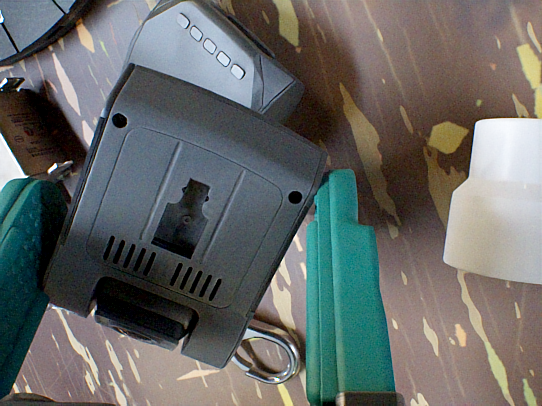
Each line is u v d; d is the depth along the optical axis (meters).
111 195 0.143
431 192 0.212
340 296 0.115
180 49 0.198
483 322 0.216
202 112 0.139
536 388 0.214
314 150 0.147
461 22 0.192
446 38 0.196
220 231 0.146
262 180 0.140
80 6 0.246
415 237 0.219
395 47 0.204
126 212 0.145
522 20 0.185
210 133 0.137
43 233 0.157
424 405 0.236
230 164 0.139
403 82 0.206
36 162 0.267
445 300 0.220
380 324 0.110
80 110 0.274
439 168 0.208
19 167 0.260
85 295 0.153
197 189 0.149
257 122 0.143
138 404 0.310
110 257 0.150
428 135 0.207
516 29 0.186
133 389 0.309
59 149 0.283
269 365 0.265
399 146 0.212
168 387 0.297
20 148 0.263
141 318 0.157
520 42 0.186
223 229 0.146
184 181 0.141
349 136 0.219
